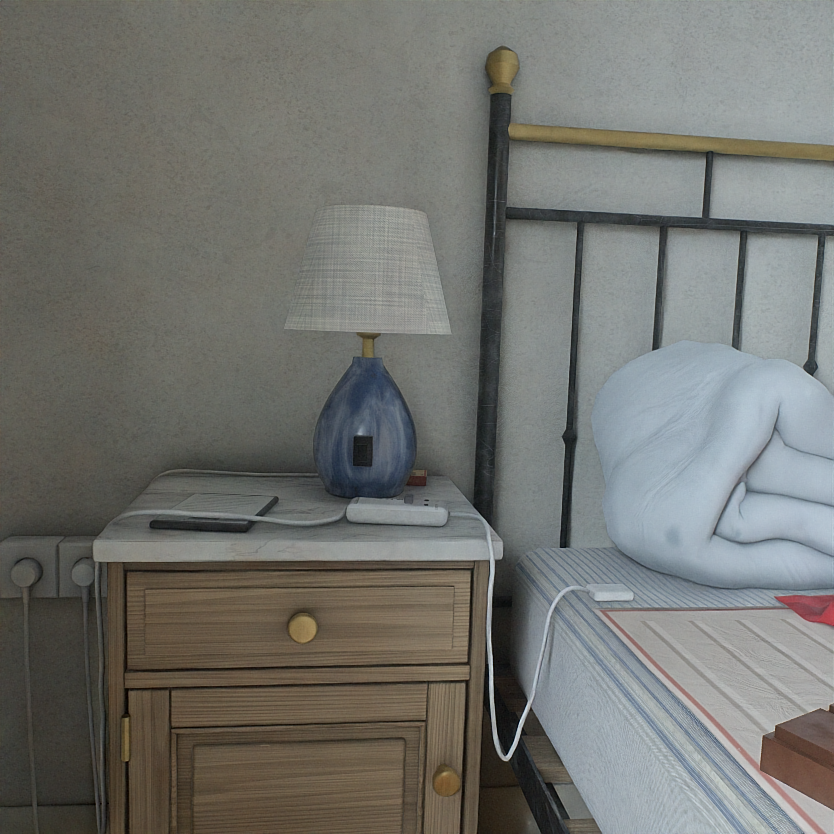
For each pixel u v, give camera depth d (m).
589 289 1.276
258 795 0.913
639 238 1.277
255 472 1.241
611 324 1.287
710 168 1.246
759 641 0.851
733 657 0.805
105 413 1.202
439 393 1.264
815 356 1.339
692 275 1.295
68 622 1.230
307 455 1.248
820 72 1.285
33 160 1.150
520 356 1.274
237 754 0.905
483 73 1.217
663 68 1.251
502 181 1.197
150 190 1.175
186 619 0.876
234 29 1.165
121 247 1.179
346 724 0.916
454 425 1.273
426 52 1.203
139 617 0.872
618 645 0.859
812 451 1.005
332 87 1.191
